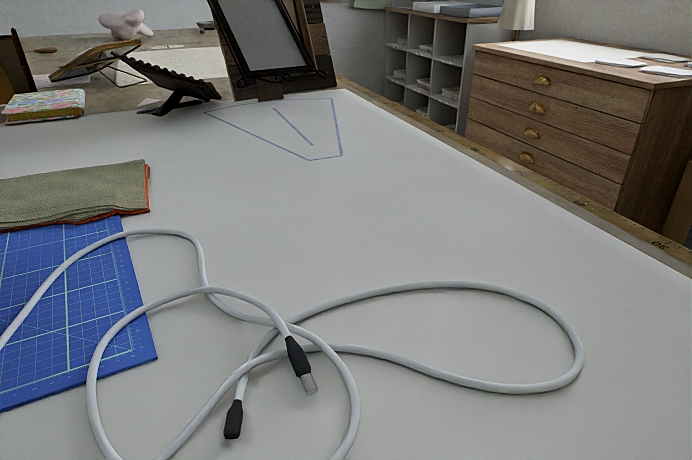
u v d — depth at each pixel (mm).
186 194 565
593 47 2189
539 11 2684
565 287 393
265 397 295
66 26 3072
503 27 2550
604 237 463
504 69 2164
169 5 3231
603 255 435
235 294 372
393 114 866
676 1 1992
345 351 327
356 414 277
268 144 722
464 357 324
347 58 3869
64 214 495
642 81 1552
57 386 302
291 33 916
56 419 283
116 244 458
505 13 2529
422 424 277
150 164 654
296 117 852
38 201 515
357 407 281
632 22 2188
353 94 1000
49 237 471
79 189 545
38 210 499
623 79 1613
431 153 678
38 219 491
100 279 406
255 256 441
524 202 534
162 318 364
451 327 351
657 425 274
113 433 274
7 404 290
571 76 1825
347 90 1034
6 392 298
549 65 1900
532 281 401
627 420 277
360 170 625
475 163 641
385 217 507
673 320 354
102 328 350
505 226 486
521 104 2106
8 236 474
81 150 708
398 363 317
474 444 265
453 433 271
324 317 363
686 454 258
